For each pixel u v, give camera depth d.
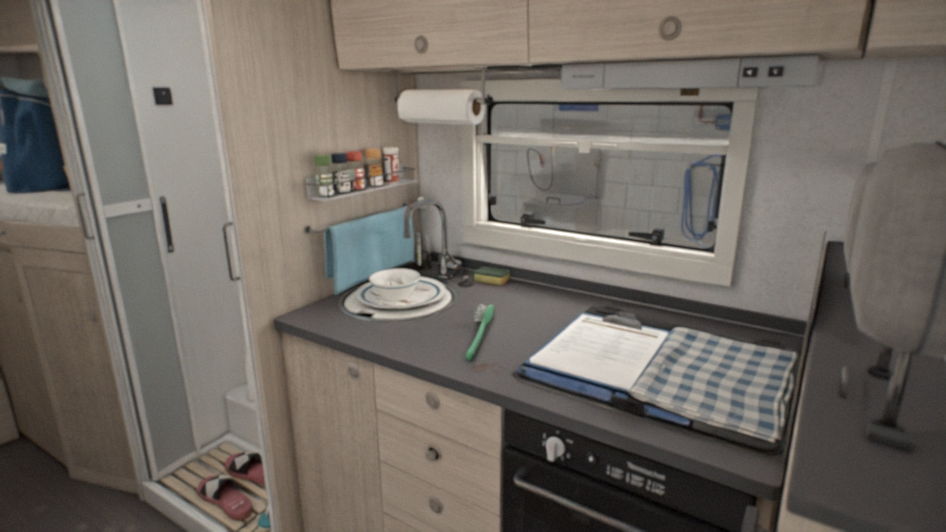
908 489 0.464
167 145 1.935
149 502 2.042
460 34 1.222
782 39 0.905
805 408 0.581
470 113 1.366
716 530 0.879
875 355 0.695
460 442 1.163
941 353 0.471
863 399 0.597
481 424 1.117
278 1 1.284
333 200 1.517
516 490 1.085
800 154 1.215
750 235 1.310
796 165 1.224
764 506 0.838
